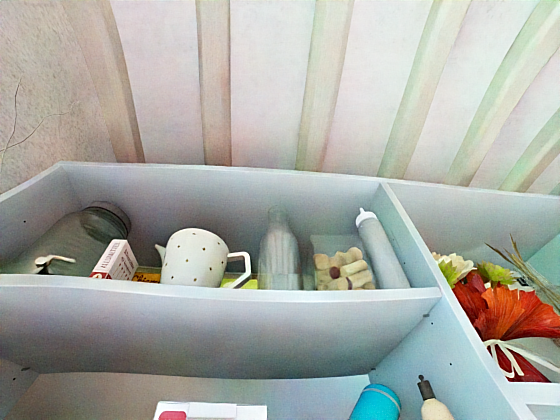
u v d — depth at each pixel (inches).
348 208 24.83
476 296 16.86
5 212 15.59
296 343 15.71
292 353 16.83
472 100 32.86
